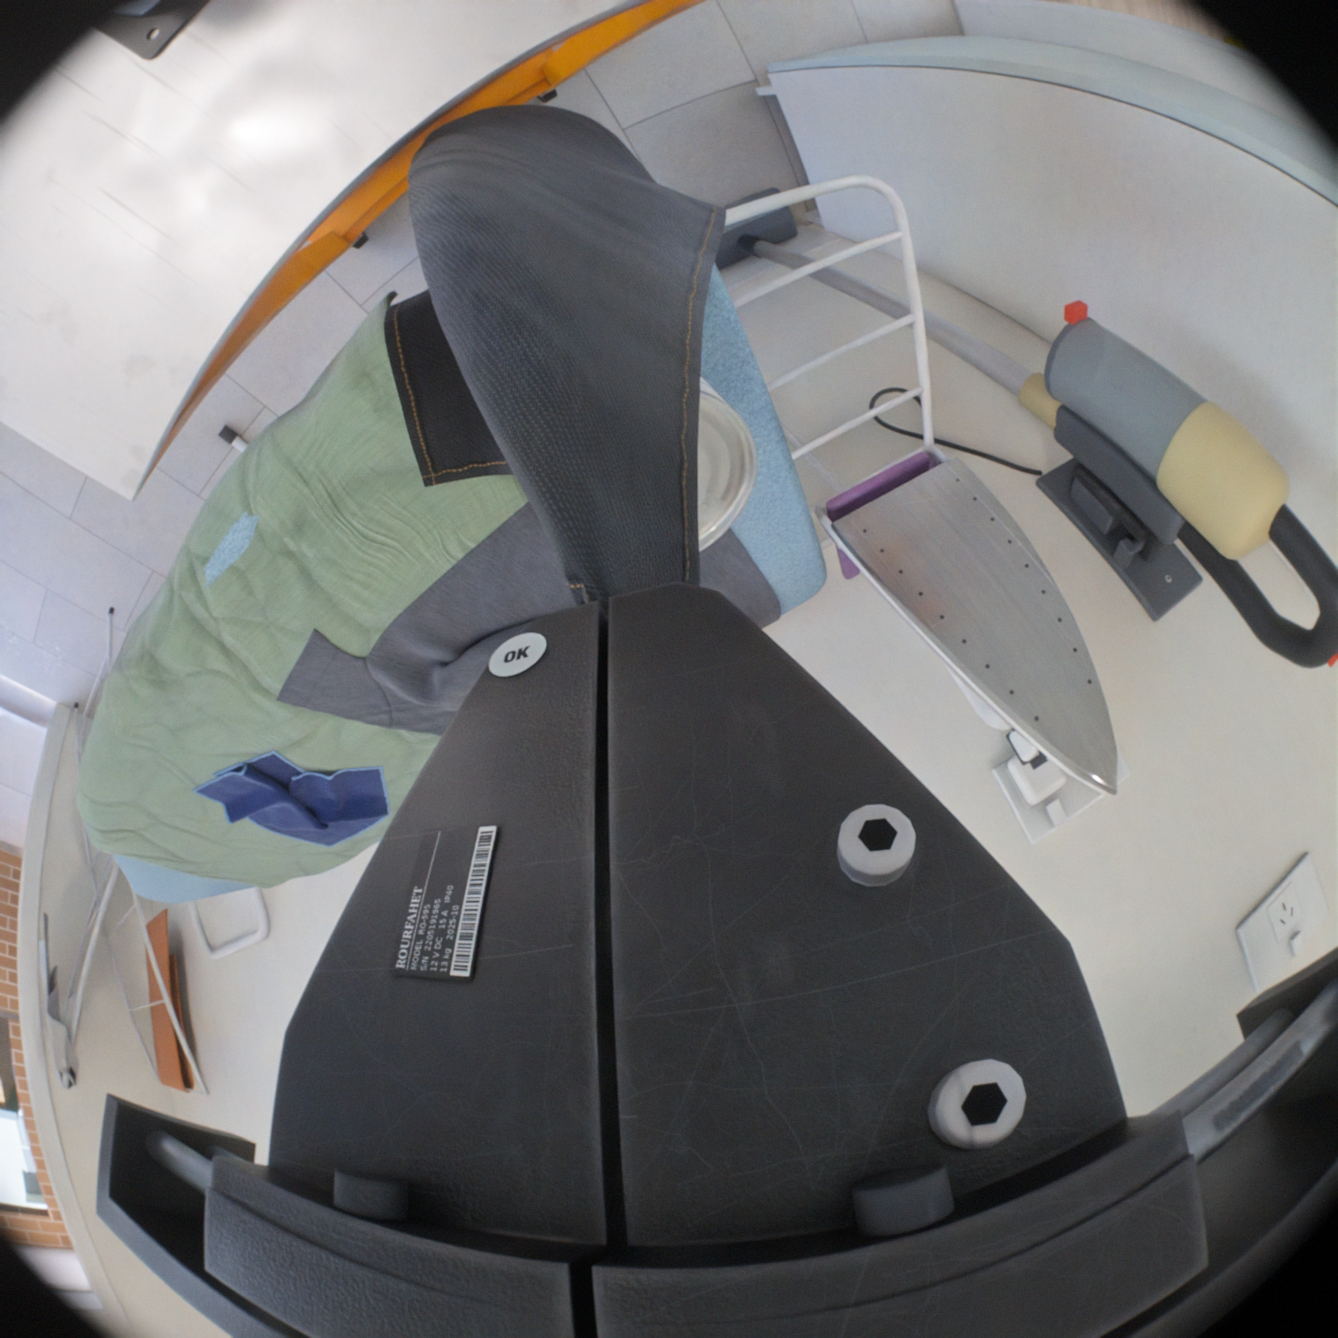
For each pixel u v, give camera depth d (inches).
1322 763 7.93
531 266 3.75
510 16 2.95
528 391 3.27
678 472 4.79
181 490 32.30
